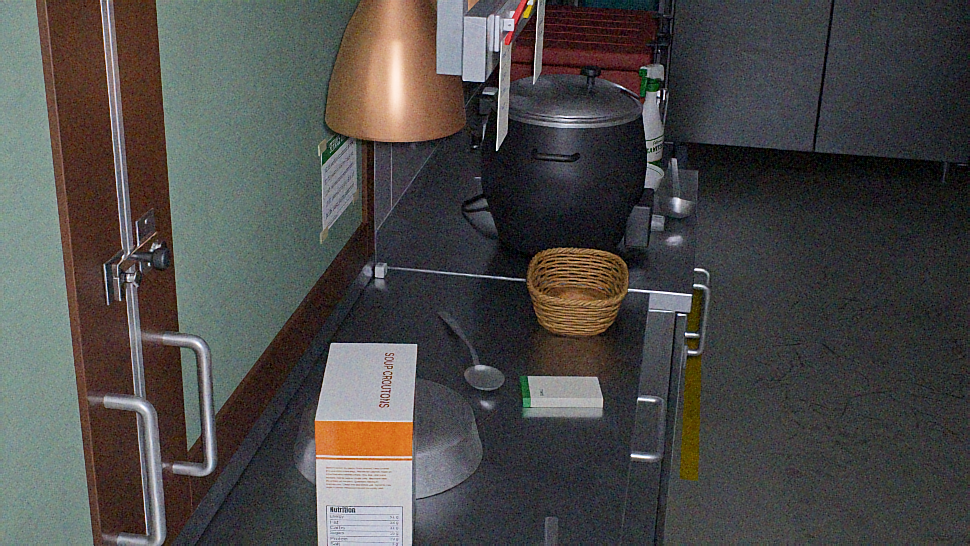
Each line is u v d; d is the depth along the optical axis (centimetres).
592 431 190.4
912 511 338.2
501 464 180.9
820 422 381.8
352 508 147.1
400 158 282.2
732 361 418.3
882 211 561.2
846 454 364.8
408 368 154.8
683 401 391.5
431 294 235.9
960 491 348.2
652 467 255.2
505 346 216.5
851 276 489.9
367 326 222.2
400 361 156.5
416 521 167.0
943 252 516.7
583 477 178.3
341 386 150.1
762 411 387.1
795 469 356.3
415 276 243.7
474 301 233.6
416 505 170.5
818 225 541.9
